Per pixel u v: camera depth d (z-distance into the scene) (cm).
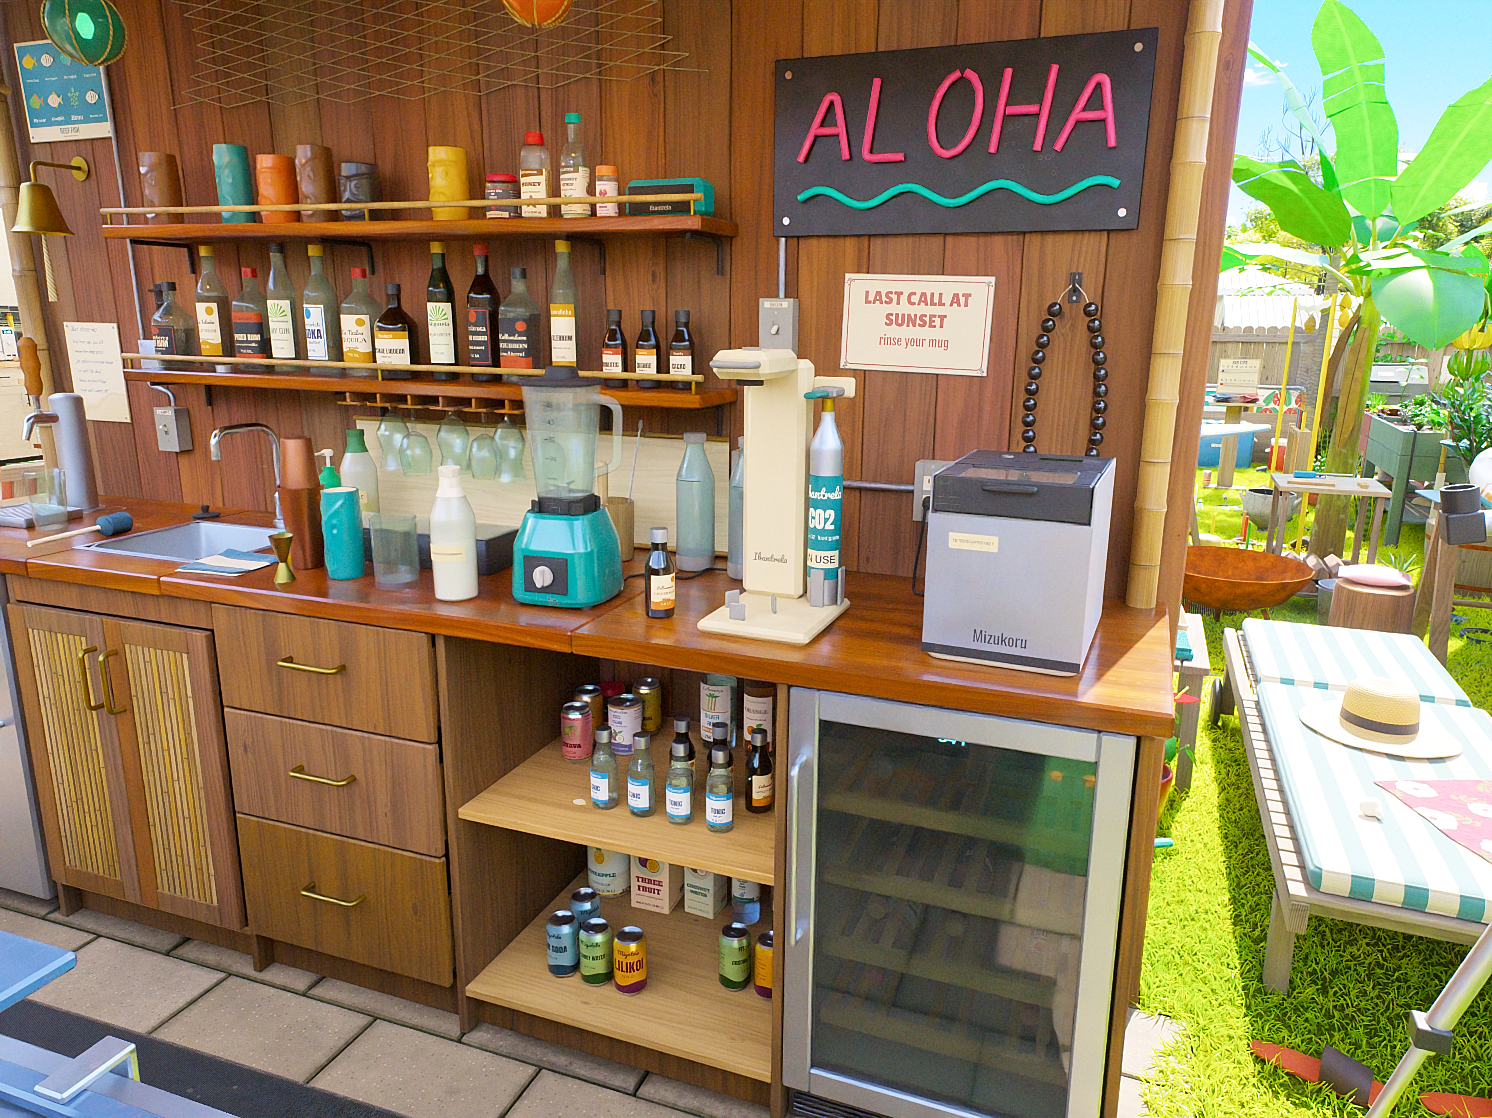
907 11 191.1
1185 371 189.7
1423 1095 195.5
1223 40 176.6
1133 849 151.3
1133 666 161.3
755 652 166.0
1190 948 238.7
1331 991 224.8
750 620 175.6
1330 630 359.3
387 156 237.9
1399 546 650.3
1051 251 191.1
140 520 261.7
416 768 195.8
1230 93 177.8
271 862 216.1
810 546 183.1
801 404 179.5
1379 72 532.6
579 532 186.3
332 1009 216.9
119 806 229.7
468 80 224.7
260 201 238.1
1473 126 517.7
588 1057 203.4
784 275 208.7
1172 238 177.9
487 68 224.1
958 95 189.4
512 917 221.3
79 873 240.0
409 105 232.9
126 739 223.9
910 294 201.7
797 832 164.7
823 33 197.3
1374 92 542.4
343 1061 202.2
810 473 180.7
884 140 195.8
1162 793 287.7
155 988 223.6
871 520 215.2
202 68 251.0
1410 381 908.8
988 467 165.4
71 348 286.9
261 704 206.9
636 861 231.3
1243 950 238.5
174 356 248.4
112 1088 77.7
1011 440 201.2
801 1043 178.6
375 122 237.1
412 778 196.8
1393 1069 201.9
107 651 217.1
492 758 208.2
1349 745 264.7
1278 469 950.9
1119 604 195.3
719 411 220.5
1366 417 738.1
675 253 217.8
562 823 193.3
